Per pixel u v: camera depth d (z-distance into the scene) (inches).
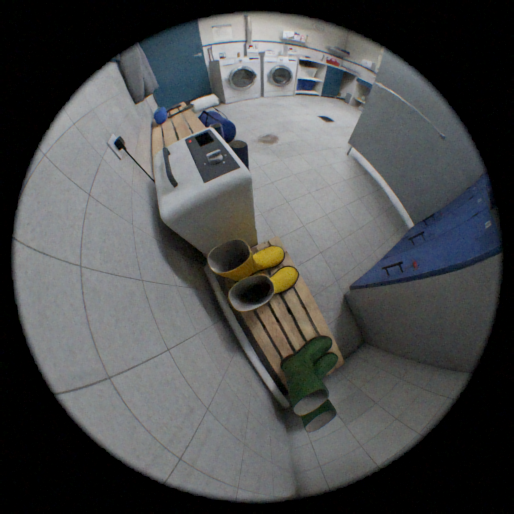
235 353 21.04
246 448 5.55
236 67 33.08
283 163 41.61
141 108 18.70
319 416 12.49
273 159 42.13
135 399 3.27
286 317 27.86
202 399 7.77
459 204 8.26
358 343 28.49
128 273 8.49
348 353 28.04
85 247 4.81
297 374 17.74
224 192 13.38
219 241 22.40
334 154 43.38
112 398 2.12
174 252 19.34
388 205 37.96
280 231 35.87
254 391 17.13
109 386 2.49
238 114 52.25
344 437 7.20
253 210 19.40
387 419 5.56
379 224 36.13
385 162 30.55
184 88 42.30
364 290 23.38
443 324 6.65
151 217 15.93
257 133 46.52
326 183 39.55
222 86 44.48
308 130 47.51
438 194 17.12
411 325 12.86
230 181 12.91
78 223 4.35
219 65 29.22
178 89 40.92
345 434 7.71
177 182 12.81
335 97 64.91
